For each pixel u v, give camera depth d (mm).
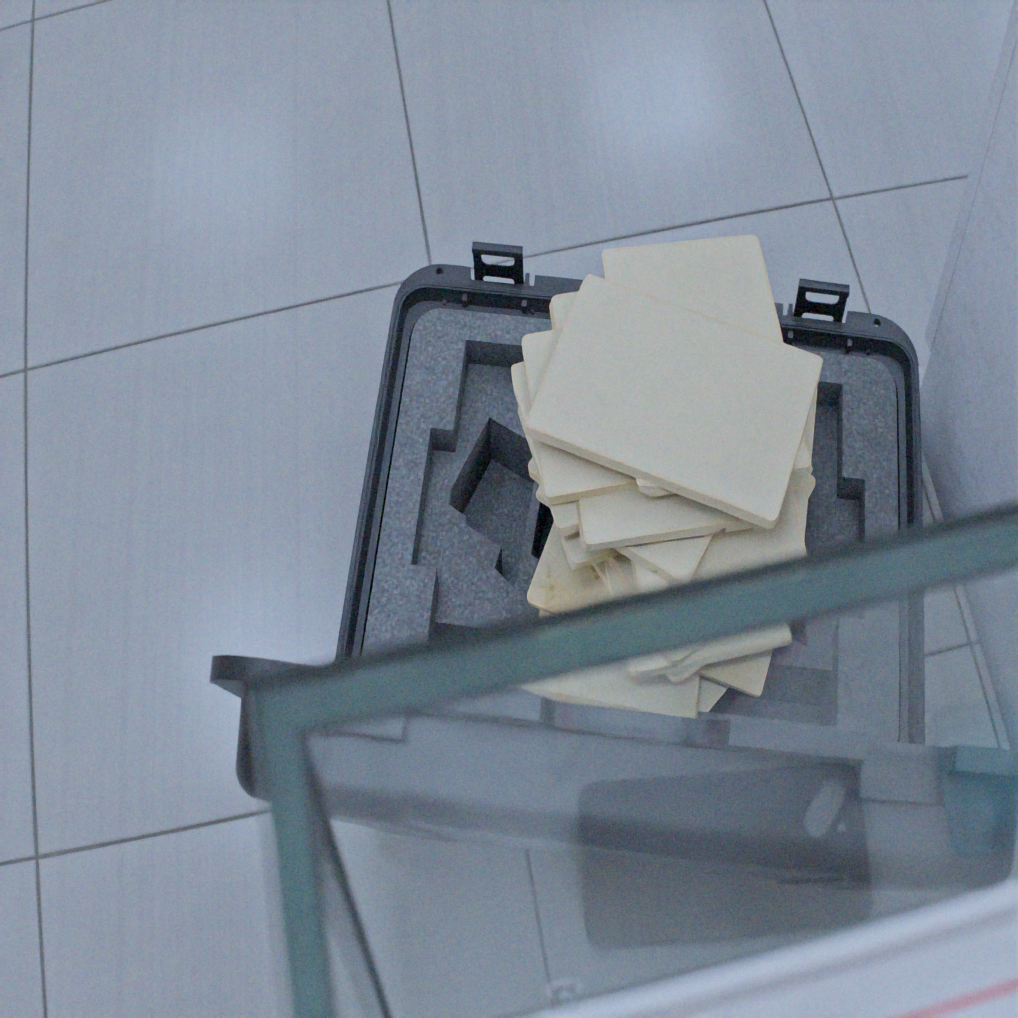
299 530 1433
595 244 1566
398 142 1634
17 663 1381
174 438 1481
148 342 1532
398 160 1623
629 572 1205
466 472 1362
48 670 1378
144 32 1727
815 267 1546
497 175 1610
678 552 1156
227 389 1504
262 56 1700
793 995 281
